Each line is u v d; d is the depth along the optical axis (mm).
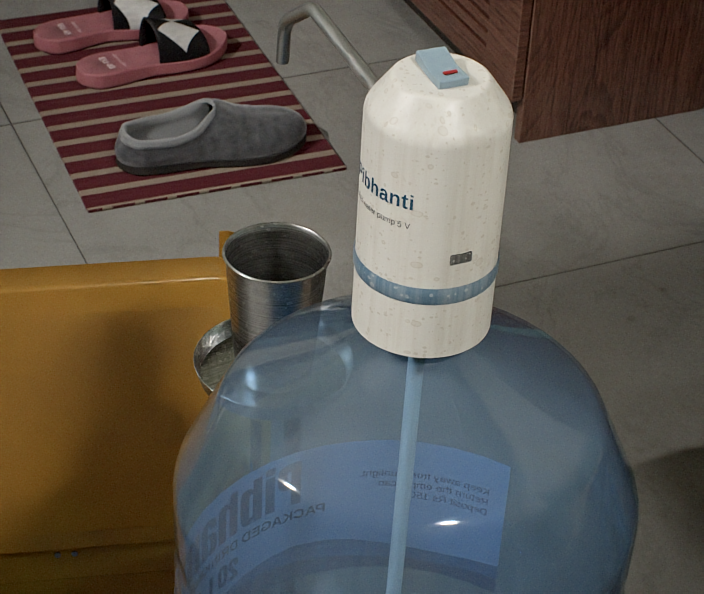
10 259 2319
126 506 1655
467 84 874
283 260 1207
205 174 2497
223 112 2489
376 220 903
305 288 1151
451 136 863
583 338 2240
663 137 2653
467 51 2669
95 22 2801
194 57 2723
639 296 2319
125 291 1520
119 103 2645
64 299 1513
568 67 2575
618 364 2200
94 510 1652
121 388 1575
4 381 1548
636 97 2660
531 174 2550
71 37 2750
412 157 869
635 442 2081
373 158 887
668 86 2674
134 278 1521
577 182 2539
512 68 2547
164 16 2800
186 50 2711
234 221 2416
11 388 1554
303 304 1159
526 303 2295
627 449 2070
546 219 2457
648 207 2494
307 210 2446
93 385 1568
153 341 1551
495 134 873
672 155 2612
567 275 2350
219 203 2450
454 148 864
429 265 903
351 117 2656
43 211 2414
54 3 2911
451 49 2845
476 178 879
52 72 2712
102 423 1594
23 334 1523
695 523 1972
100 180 2472
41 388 1560
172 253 2348
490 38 2591
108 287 1515
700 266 2382
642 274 2360
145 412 1595
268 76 2732
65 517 1650
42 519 1647
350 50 982
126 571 1750
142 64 2695
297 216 2433
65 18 2801
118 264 1537
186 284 1527
